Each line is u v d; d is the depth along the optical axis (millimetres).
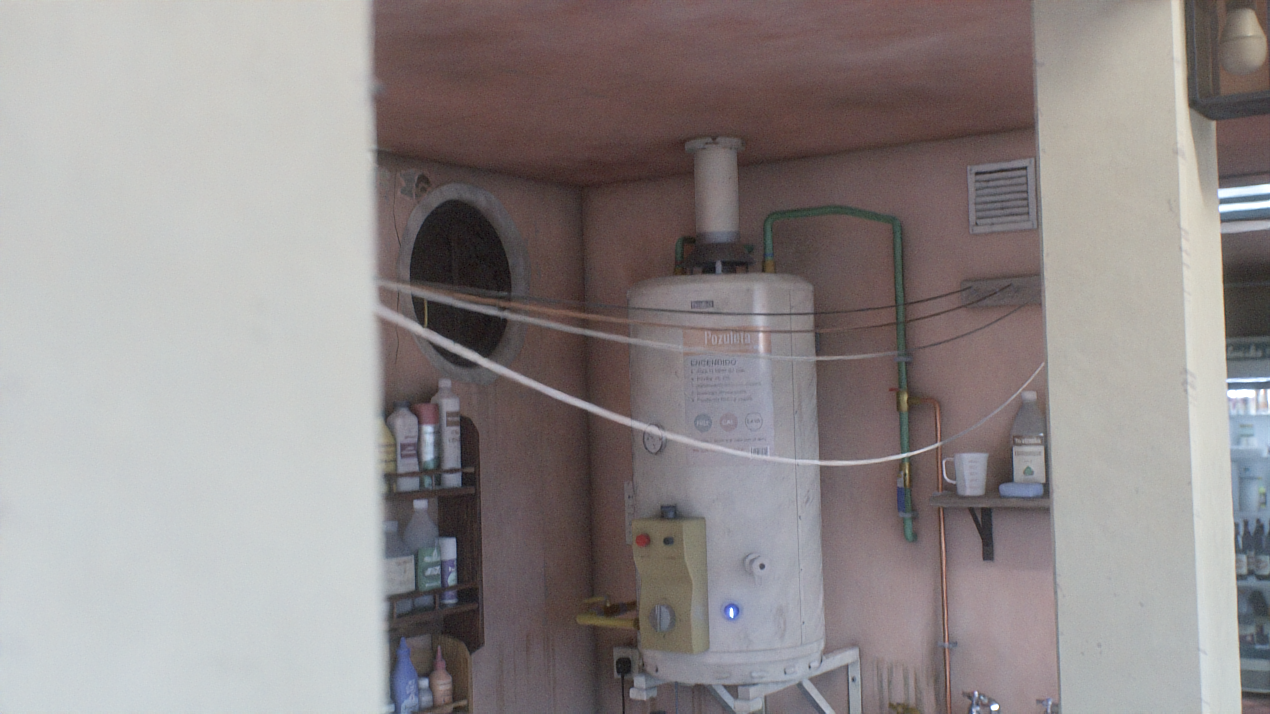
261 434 558
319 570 580
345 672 589
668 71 2588
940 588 3378
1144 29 1834
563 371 3880
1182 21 1828
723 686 3710
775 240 3638
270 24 571
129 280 512
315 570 578
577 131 3143
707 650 3079
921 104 2959
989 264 3319
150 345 518
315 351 583
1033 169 3257
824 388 3555
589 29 2277
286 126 576
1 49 475
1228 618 1893
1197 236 1845
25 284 478
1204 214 1882
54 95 490
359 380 603
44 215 485
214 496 538
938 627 3380
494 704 3585
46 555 480
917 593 3410
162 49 528
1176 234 1809
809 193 3585
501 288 3743
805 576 3145
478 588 3366
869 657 3479
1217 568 1855
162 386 521
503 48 2383
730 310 3095
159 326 521
